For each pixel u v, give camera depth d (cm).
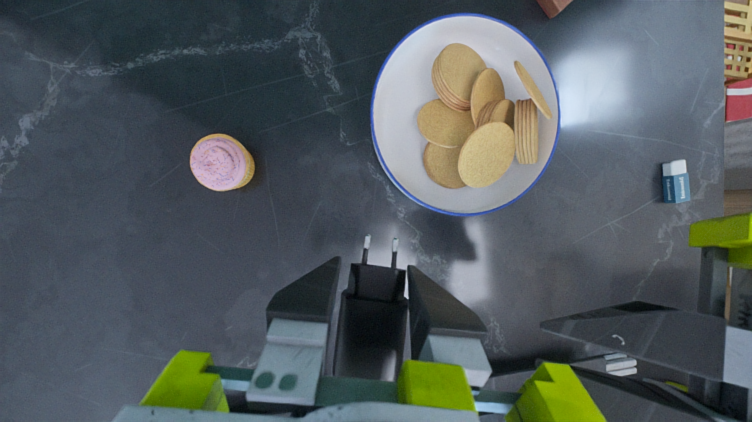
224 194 31.4
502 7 32.9
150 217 30.8
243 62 30.6
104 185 30.1
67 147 29.5
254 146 31.3
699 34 35.6
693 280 38.3
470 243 34.7
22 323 30.4
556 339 36.9
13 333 30.4
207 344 32.5
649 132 36.0
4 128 28.8
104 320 31.2
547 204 35.3
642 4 34.5
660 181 36.7
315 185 32.3
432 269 34.5
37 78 28.7
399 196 33.4
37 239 29.9
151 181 30.6
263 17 30.4
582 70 34.4
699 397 12.2
